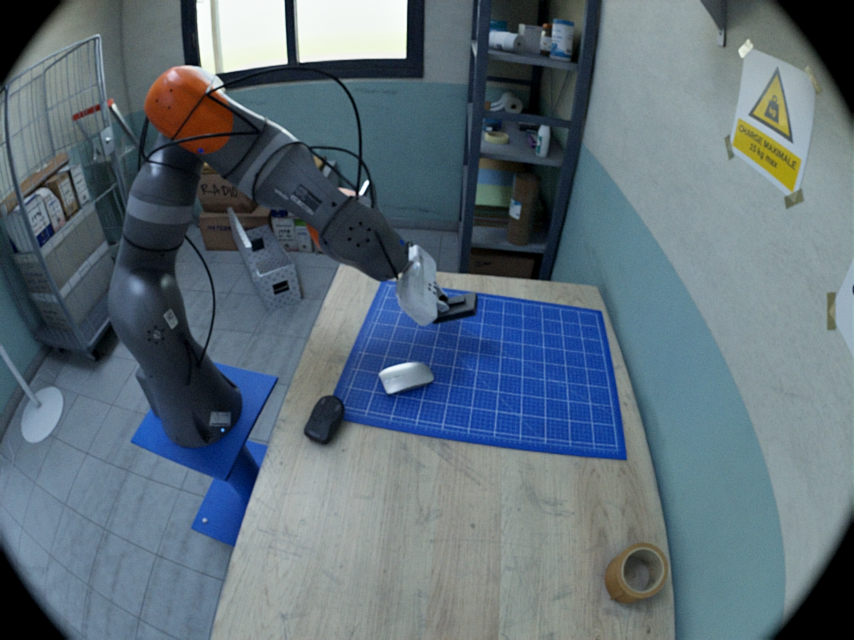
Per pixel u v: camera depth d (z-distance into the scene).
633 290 0.905
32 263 1.382
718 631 0.323
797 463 0.311
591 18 1.006
